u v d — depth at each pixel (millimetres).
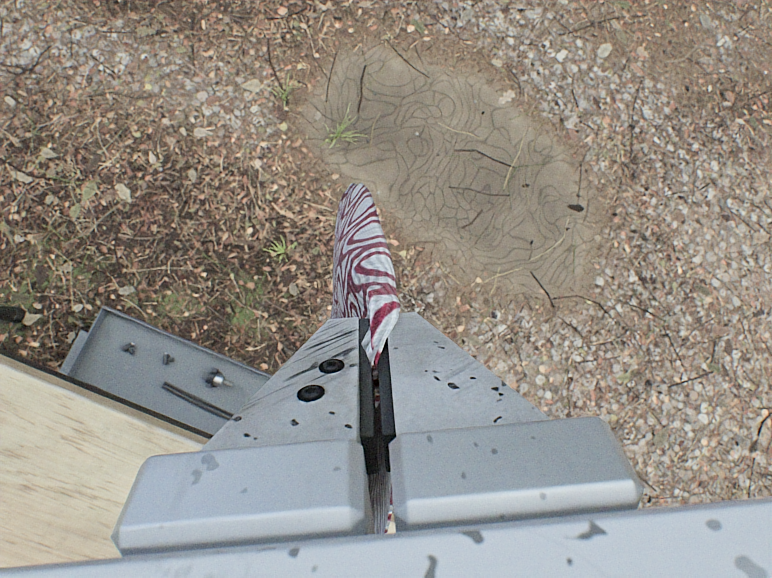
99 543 272
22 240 1058
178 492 56
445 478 55
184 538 52
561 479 54
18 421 275
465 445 58
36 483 272
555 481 54
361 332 92
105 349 1047
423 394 72
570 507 53
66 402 280
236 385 1041
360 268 118
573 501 53
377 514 141
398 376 77
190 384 1059
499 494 53
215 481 56
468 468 56
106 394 333
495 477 55
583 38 1310
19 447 274
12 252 1051
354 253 134
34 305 1044
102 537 273
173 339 1067
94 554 271
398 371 78
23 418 276
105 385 1037
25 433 275
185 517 53
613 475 54
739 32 1382
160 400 1047
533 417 66
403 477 56
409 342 86
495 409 68
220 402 1062
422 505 53
